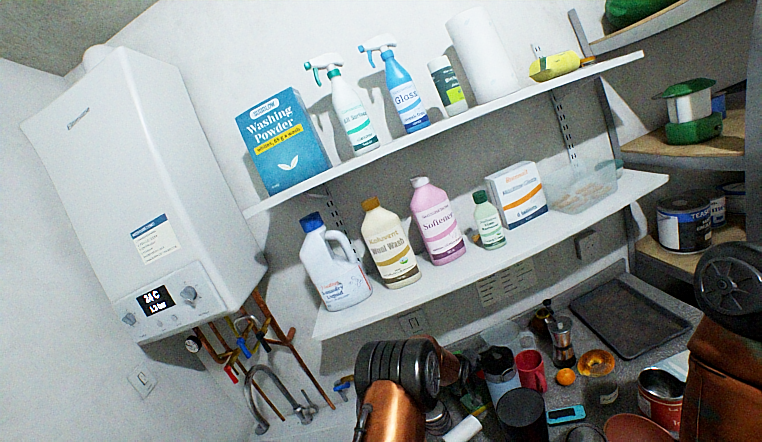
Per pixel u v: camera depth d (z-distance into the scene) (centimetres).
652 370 47.3
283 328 95.2
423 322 93.3
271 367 99.3
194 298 58.5
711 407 22.5
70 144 52.1
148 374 72.0
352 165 58.2
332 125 80.3
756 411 20.5
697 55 72.9
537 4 71.1
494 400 61.5
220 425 90.3
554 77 60.1
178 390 81.4
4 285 46.7
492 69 60.8
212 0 70.6
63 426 46.8
